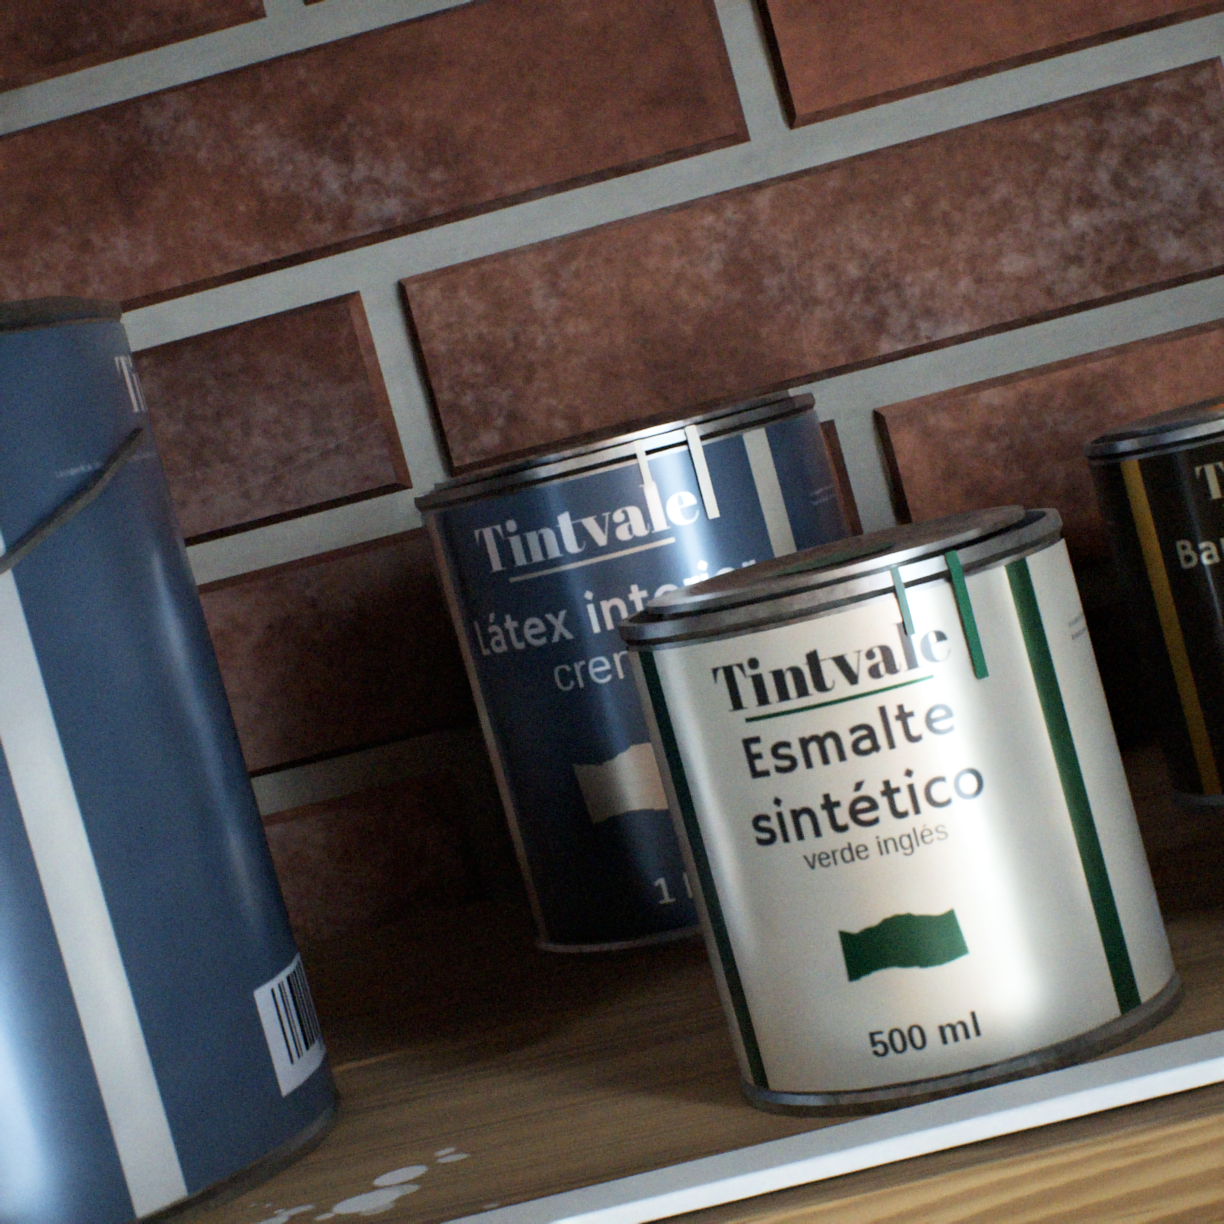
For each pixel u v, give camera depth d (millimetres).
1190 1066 485
